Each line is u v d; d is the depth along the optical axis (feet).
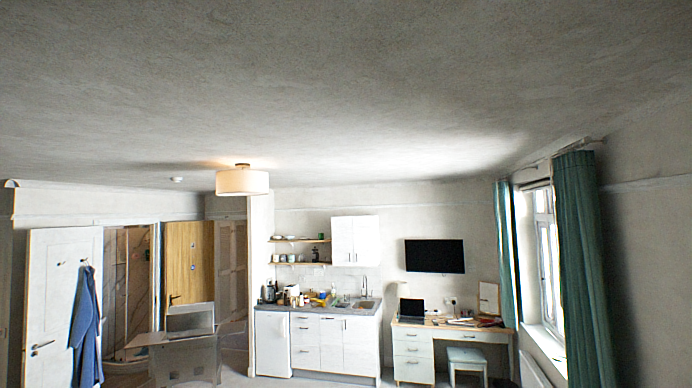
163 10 1.859
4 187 8.777
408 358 11.222
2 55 2.288
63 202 9.809
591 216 4.629
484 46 2.410
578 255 4.850
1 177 8.158
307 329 12.065
